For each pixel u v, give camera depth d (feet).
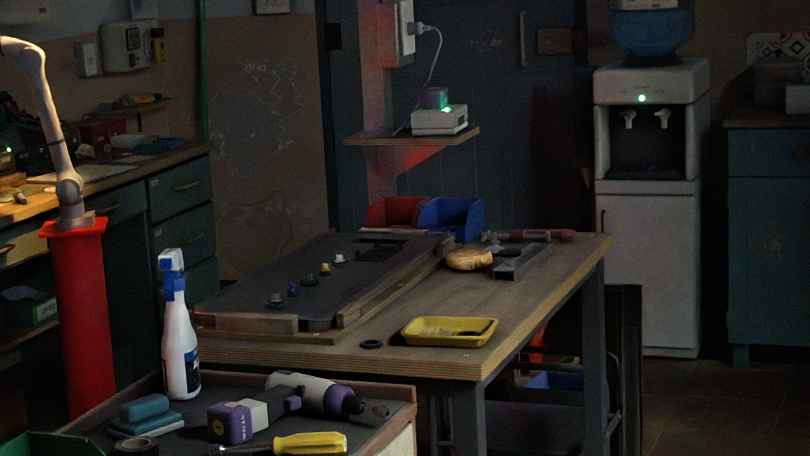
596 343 9.709
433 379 7.325
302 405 6.730
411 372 7.295
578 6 16.272
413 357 7.300
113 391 13.029
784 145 14.228
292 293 8.192
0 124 14.683
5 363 15.854
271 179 18.440
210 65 18.420
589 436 9.888
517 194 17.159
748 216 14.528
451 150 17.378
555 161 16.868
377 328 7.855
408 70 17.328
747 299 14.731
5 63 15.665
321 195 18.195
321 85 17.833
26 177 14.444
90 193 13.775
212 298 8.202
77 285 12.655
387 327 7.859
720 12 15.646
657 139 15.297
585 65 15.400
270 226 18.609
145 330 15.244
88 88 17.158
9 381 15.933
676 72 14.654
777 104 14.888
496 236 9.273
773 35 15.446
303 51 17.829
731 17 15.611
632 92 14.884
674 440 13.246
